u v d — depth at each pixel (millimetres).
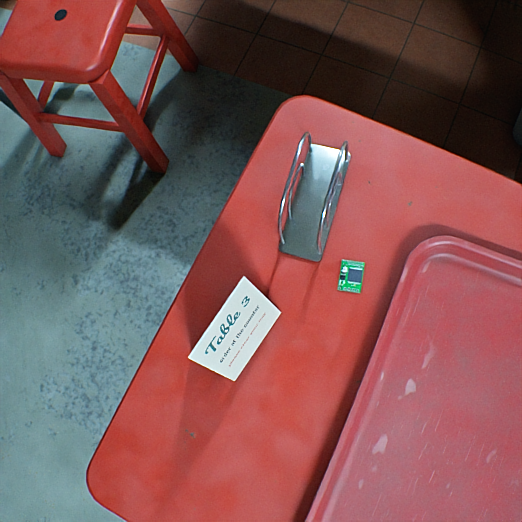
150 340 1478
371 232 732
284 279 733
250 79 1617
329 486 650
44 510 1407
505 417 654
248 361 714
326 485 647
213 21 1682
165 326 738
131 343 1483
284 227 745
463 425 659
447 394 670
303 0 1660
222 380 713
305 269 732
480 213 719
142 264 1529
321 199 747
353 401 667
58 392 1477
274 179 766
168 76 1655
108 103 1271
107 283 1529
